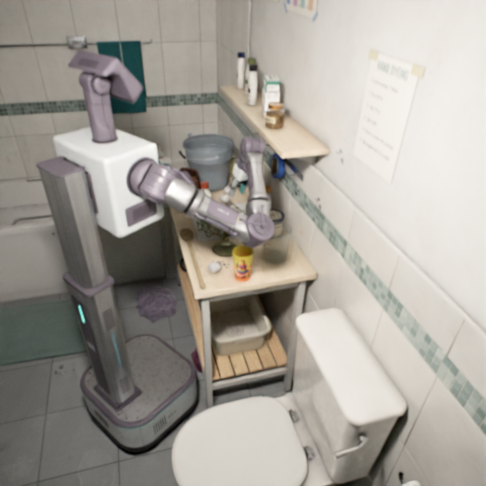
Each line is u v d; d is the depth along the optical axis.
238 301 2.314
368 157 1.194
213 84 2.867
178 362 1.953
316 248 1.632
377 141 1.140
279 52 1.730
